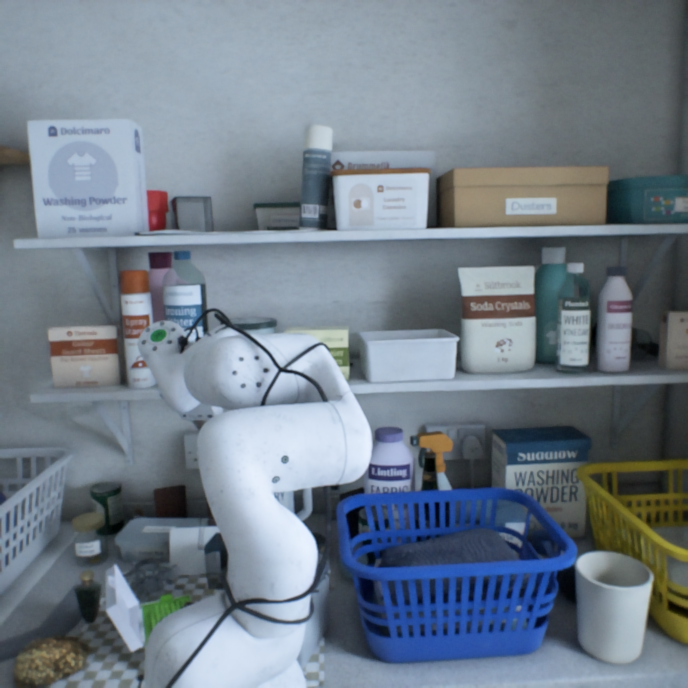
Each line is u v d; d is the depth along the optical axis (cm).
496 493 117.7
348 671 94.4
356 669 94.8
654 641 99.2
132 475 149.9
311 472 56.8
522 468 131.6
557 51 138.0
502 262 145.1
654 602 102.8
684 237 141.7
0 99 135.3
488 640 95.0
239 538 51.9
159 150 138.3
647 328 148.9
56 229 116.0
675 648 97.3
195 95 136.7
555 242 144.8
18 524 120.4
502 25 136.7
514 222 116.4
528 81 138.8
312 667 95.4
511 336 124.1
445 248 144.1
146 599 115.3
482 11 136.1
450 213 118.9
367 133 139.4
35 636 103.9
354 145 139.7
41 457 148.4
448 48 137.1
